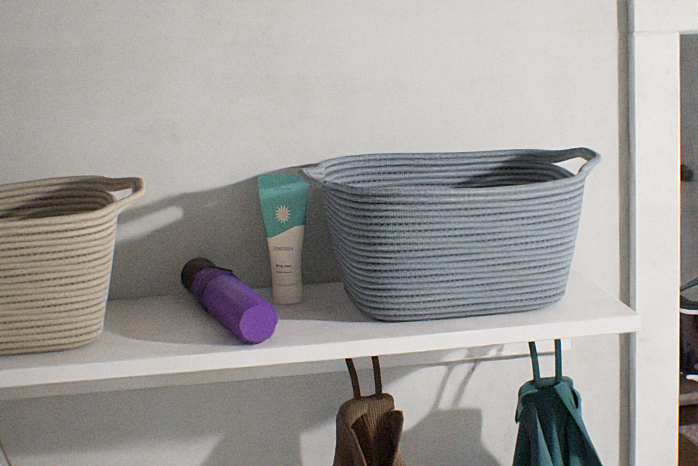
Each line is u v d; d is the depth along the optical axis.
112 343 2.005
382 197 1.989
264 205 2.149
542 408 2.249
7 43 2.112
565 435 2.290
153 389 2.232
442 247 2.016
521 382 2.339
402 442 2.318
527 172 2.233
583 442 2.265
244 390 2.258
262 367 2.238
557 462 2.237
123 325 2.079
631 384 2.364
